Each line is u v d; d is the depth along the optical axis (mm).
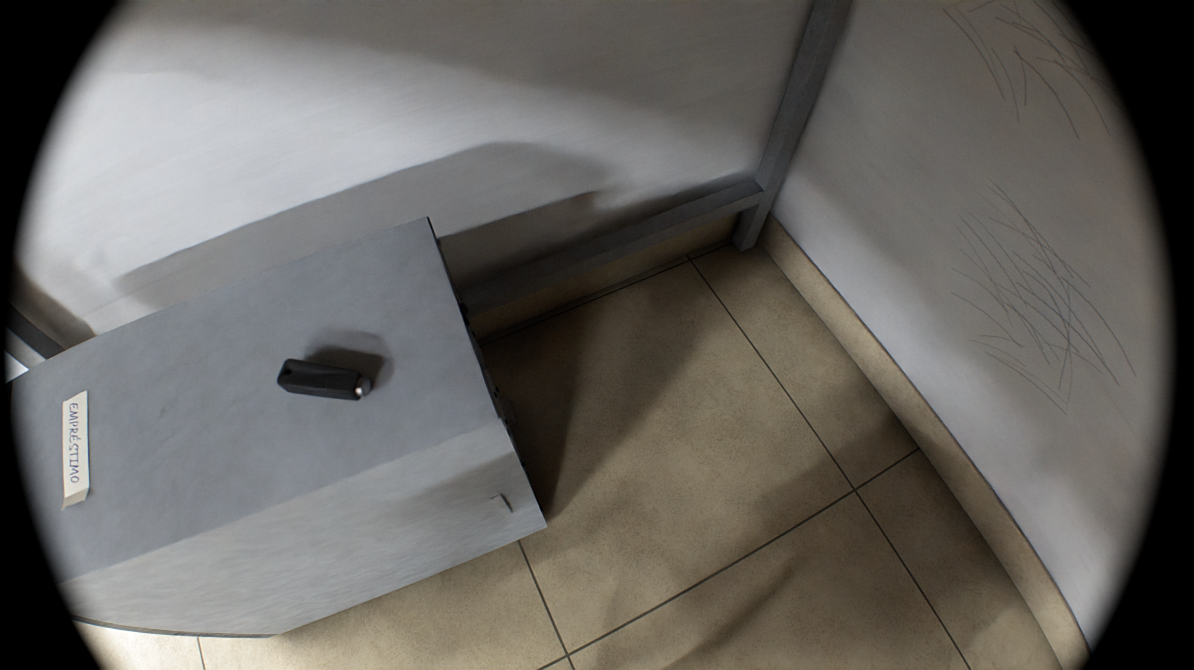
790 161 763
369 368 327
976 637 600
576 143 586
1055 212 436
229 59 348
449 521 456
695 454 724
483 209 603
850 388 775
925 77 507
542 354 800
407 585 628
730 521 680
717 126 671
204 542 286
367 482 310
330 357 330
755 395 769
